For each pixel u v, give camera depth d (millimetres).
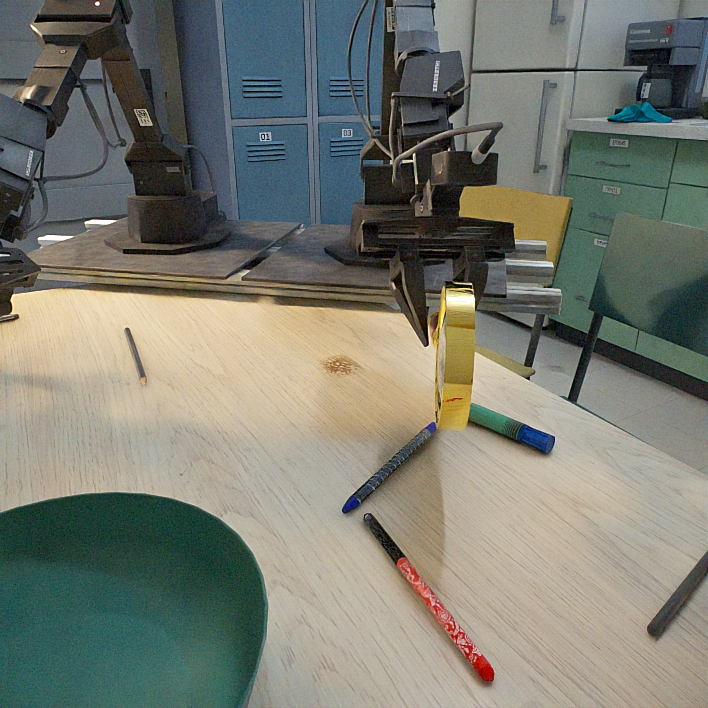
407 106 604
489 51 2573
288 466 512
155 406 607
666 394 2199
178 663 334
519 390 637
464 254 573
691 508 460
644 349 2249
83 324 814
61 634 351
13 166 581
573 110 2349
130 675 327
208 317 838
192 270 919
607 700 317
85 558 380
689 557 413
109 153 2031
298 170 2031
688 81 2240
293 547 422
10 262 689
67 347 743
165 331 791
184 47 2051
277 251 1022
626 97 2467
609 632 357
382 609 373
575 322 2507
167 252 1001
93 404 611
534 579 395
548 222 1267
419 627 360
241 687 296
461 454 528
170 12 2089
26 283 687
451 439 550
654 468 508
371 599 380
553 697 319
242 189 1958
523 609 372
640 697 319
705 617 367
